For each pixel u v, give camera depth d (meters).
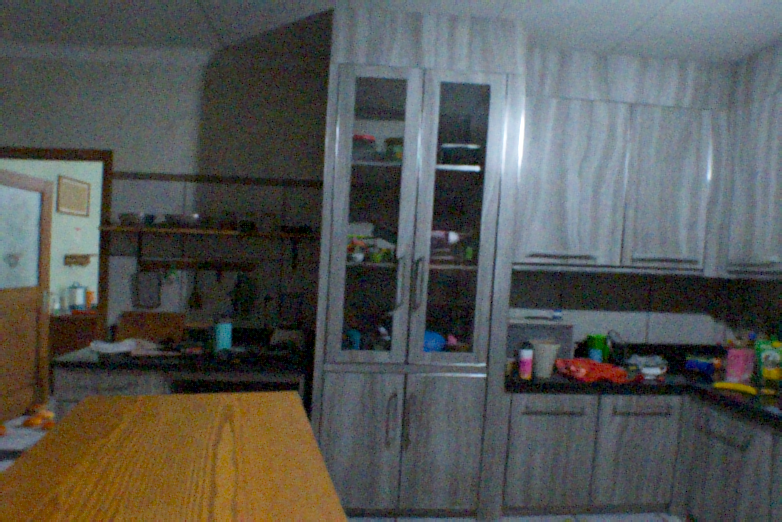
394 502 2.278
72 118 2.694
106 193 2.720
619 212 2.557
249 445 0.985
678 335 2.979
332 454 2.249
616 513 2.404
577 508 2.390
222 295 2.795
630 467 2.354
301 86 2.766
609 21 2.177
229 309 2.802
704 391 2.234
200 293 2.787
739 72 2.508
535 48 2.491
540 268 2.548
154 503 0.732
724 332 2.908
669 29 2.223
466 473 2.293
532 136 2.509
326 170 2.185
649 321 2.962
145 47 2.629
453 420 2.277
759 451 1.928
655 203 2.567
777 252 2.231
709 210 2.588
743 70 2.483
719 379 2.445
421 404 2.263
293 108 2.769
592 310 2.936
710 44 2.355
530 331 2.615
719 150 2.576
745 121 2.450
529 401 2.305
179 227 2.579
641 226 2.568
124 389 2.222
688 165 2.568
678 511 2.368
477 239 2.299
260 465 0.891
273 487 0.807
